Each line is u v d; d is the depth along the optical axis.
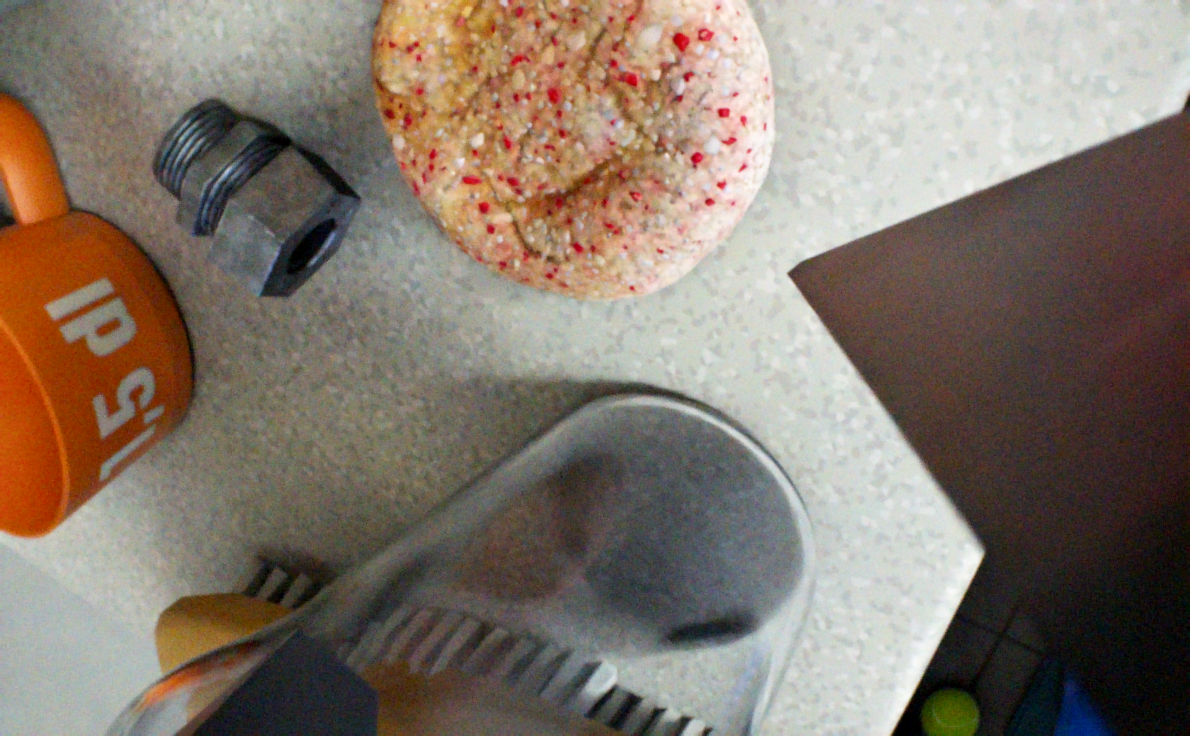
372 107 0.236
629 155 0.201
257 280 0.232
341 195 0.234
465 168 0.216
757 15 0.192
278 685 0.099
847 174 0.197
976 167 0.186
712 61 0.186
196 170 0.228
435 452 0.268
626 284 0.212
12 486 0.297
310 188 0.230
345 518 0.293
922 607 0.226
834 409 0.217
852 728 0.247
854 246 0.075
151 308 0.279
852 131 0.193
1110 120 0.172
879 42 0.185
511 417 0.254
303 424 0.285
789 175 0.202
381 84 0.218
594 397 0.241
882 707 0.241
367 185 0.245
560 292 0.221
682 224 0.200
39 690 0.853
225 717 0.092
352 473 0.284
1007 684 1.293
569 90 0.201
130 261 0.280
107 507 0.343
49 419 0.316
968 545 0.216
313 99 0.242
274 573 0.311
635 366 0.233
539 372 0.245
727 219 0.200
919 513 0.218
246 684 0.096
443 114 0.215
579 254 0.210
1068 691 0.702
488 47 0.206
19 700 0.834
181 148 0.233
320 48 0.236
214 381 0.294
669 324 0.226
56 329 0.255
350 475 0.285
